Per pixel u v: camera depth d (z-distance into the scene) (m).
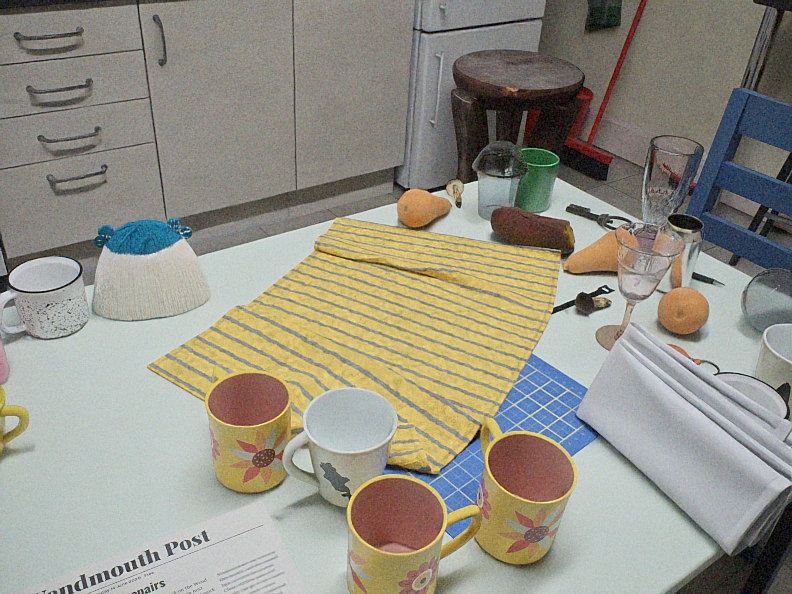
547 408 0.899
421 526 0.685
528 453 0.730
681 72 3.195
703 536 0.754
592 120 3.644
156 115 2.274
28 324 0.950
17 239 2.211
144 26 2.125
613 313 1.086
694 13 3.071
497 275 1.151
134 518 0.734
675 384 0.790
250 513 0.739
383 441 0.700
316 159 2.709
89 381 0.899
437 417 0.860
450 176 3.080
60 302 0.939
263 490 0.765
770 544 1.217
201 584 0.670
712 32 3.031
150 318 1.014
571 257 1.164
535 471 0.739
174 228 0.991
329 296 1.071
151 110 2.271
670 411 0.779
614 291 1.137
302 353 0.953
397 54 2.692
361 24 2.542
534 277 1.152
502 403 0.903
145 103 2.235
